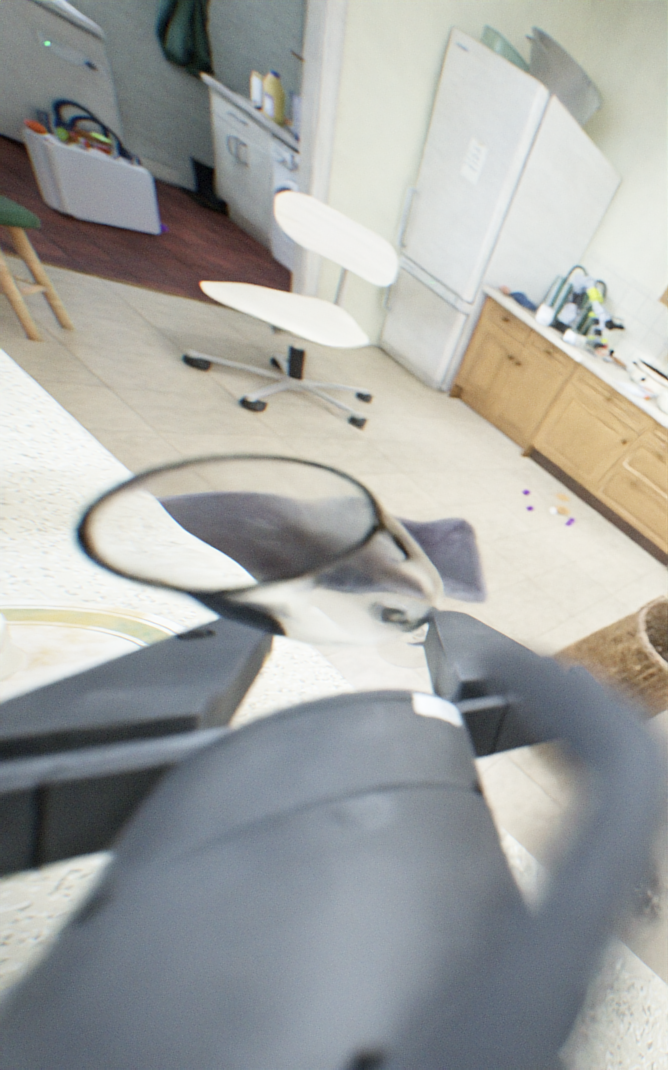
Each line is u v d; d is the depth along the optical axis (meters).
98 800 0.069
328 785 0.061
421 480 1.731
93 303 1.472
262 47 2.459
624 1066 0.225
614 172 1.953
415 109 1.713
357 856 0.051
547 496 2.236
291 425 1.551
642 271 2.185
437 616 0.172
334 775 0.064
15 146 1.996
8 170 1.811
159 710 0.079
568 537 2.029
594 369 1.941
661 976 0.871
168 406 1.305
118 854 0.055
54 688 0.086
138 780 0.071
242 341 1.791
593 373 1.973
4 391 0.322
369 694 0.087
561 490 2.386
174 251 2.059
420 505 1.605
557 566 1.793
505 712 0.115
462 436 2.229
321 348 2.122
